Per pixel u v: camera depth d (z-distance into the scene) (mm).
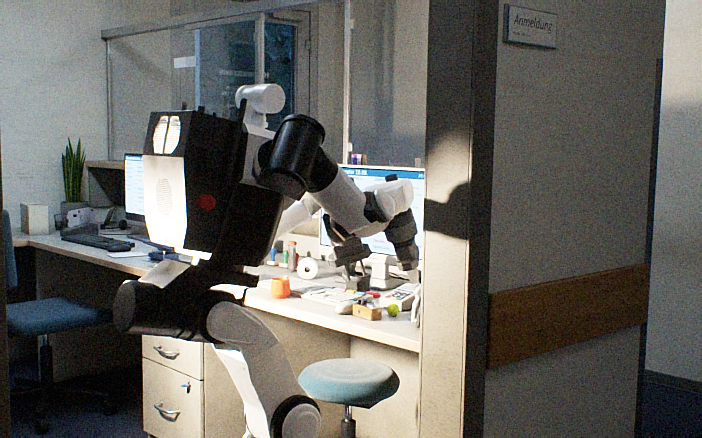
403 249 2118
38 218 4060
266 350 1845
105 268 4191
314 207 2201
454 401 1862
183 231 1674
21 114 4351
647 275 2374
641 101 2293
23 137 4370
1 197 1087
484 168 1806
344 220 1770
